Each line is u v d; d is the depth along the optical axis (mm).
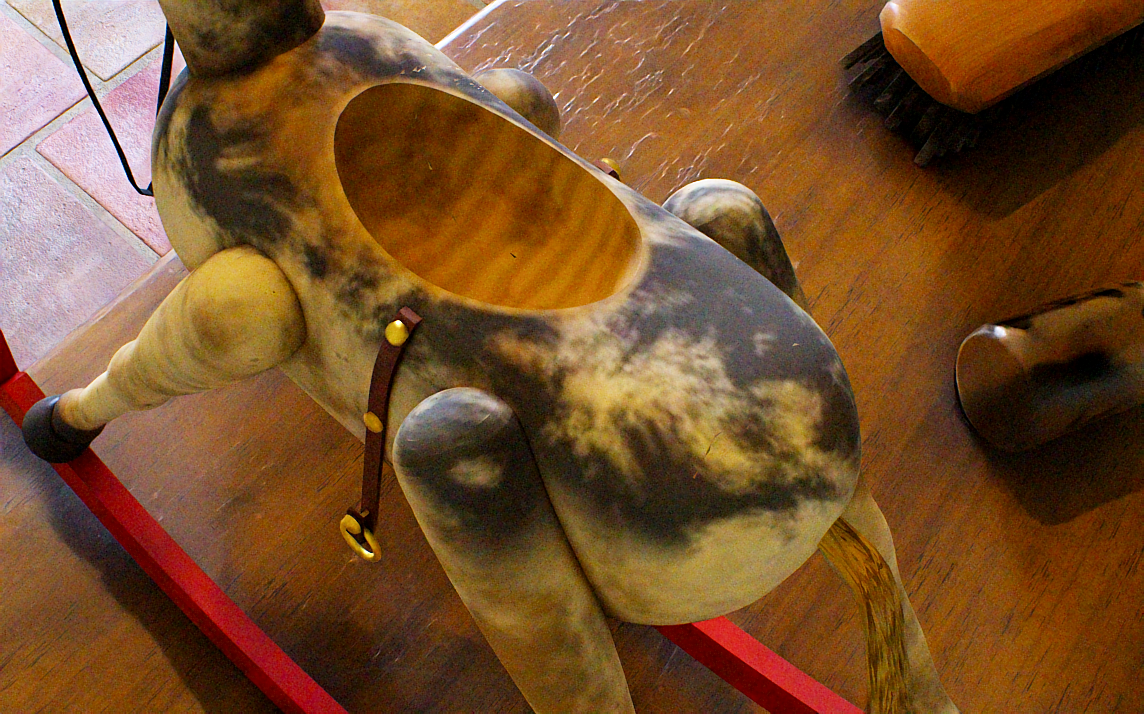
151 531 347
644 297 236
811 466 228
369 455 261
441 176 268
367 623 366
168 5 251
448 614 372
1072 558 430
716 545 226
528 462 228
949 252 481
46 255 1417
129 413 378
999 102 507
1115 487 448
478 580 230
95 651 343
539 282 264
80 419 322
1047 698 403
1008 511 433
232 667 351
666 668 380
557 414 226
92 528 359
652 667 379
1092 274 493
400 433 228
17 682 334
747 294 241
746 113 490
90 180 1475
